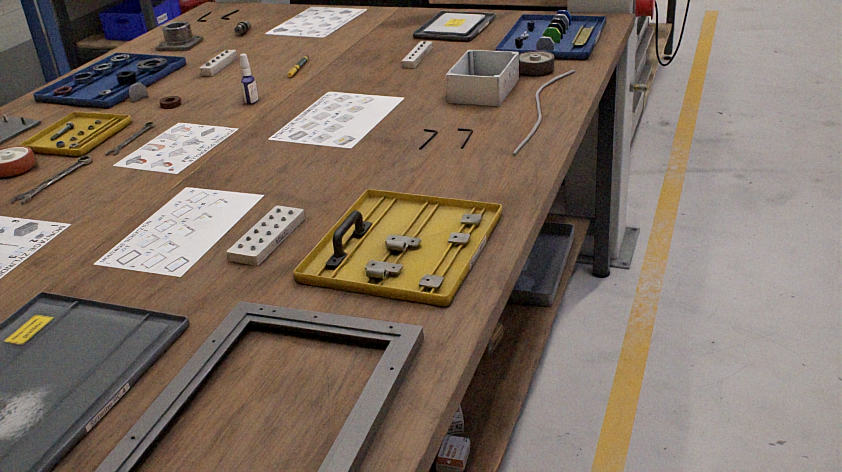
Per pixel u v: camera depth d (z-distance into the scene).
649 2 2.575
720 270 2.902
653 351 2.557
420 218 1.528
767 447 2.192
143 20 4.974
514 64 2.048
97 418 1.119
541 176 1.644
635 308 2.750
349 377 1.165
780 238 3.049
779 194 3.325
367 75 2.215
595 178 2.858
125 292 1.393
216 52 2.480
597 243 2.856
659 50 4.249
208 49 2.511
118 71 2.381
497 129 1.854
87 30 5.277
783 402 2.329
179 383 1.141
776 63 4.551
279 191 1.671
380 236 1.482
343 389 1.144
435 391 1.127
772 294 2.762
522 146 1.769
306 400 1.130
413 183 1.658
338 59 2.344
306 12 2.781
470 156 1.745
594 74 2.100
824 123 3.857
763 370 2.448
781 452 2.174
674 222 3.198
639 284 2.864
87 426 1.102
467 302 1.298
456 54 2.308
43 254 1.522
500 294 1.312
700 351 2.541
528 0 2.857
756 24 5.139
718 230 3.127
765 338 2.572
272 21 2.721
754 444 2.204
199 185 1.720
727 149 3.700
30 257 1.516
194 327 1.294
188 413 1.125
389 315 1.284
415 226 1.504
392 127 1.906
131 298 1.376
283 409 1.118
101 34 5.241
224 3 2.961
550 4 2.839
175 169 1.794
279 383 1.165
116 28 5.048
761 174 3.479
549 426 2.315
